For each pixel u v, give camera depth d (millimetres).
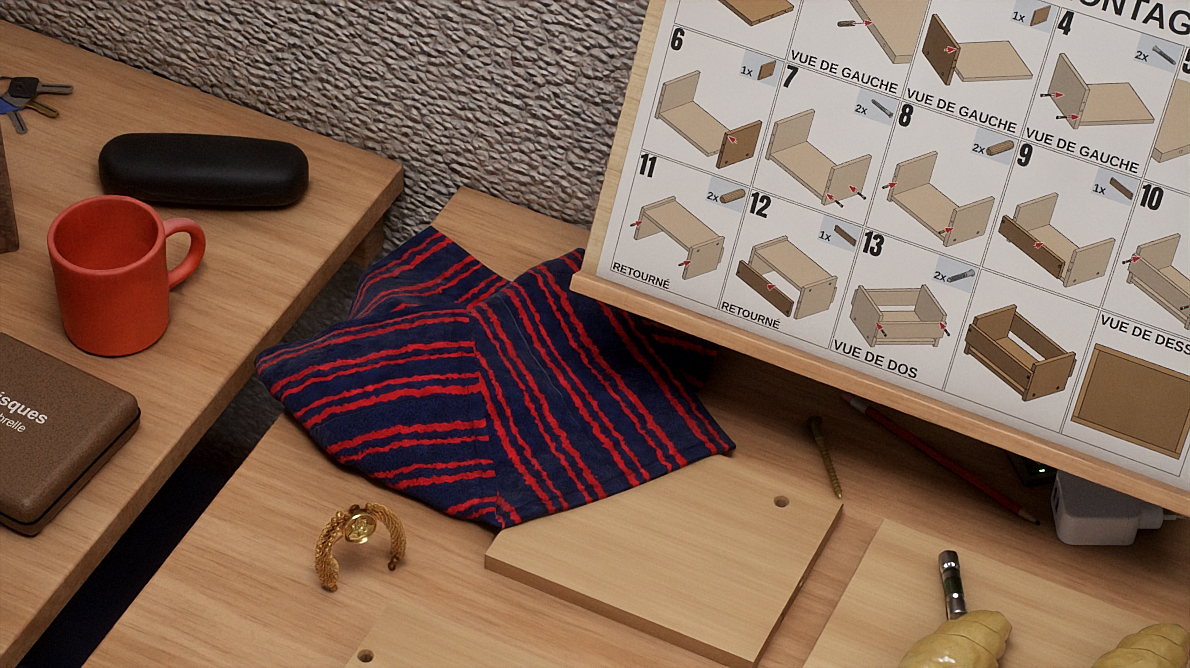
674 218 1791
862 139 1730
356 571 1798
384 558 1807
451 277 1994
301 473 1858
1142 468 1711
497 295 1934
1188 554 1835
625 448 1860
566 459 1851
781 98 1744
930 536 1819
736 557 1799
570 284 1816
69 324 1917
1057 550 1834
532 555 1794
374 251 2147
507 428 1863
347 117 2085
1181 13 1637
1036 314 1714
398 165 2085
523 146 2018
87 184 2057
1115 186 1676
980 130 1700
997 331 1726
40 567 1791
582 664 1750
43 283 1979
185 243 2015
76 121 2107
